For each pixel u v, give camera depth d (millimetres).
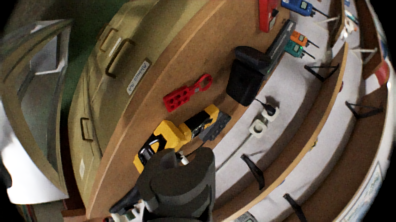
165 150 180
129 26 340
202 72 241
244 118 550
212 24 176
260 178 395
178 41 178
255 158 487
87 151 319
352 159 166
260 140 494
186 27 177
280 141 449
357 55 220
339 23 210
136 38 283
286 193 370
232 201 437
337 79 221
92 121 328
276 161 400
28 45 55
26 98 351
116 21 471
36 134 510
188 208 79
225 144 567
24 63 56
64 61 466
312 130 266
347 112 279
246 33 254
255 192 329
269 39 374
